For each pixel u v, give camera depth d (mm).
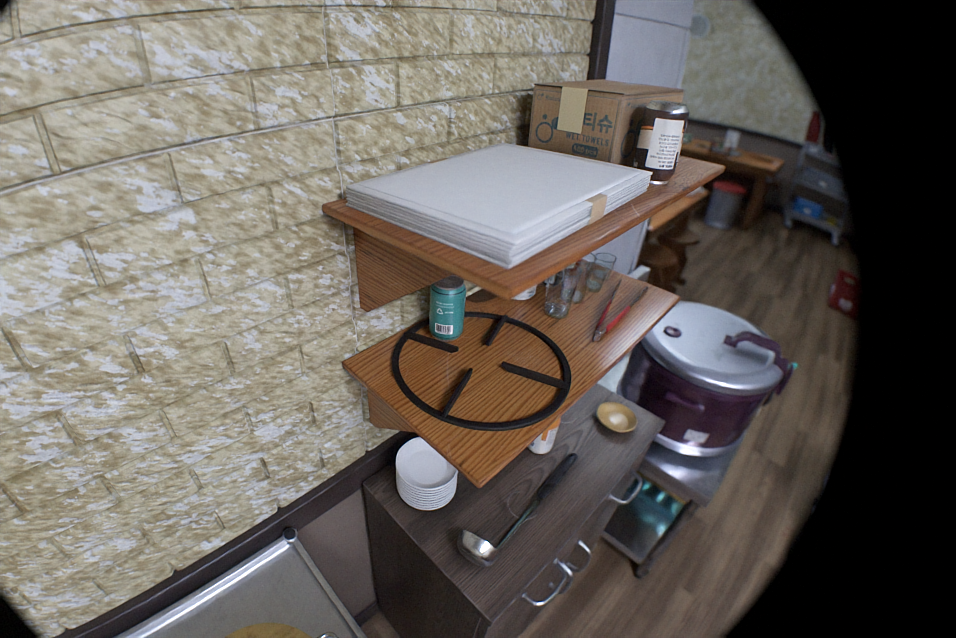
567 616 1344
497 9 652
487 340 758
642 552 1405
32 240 391
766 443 1858
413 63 595
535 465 943
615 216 510
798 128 3939
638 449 956
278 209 558
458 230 436
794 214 3990
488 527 825
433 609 903
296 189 562
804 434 1858
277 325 637
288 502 835
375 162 629
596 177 552
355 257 678
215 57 431
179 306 526
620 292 910
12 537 486
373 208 533
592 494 868
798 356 2369
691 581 1377
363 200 546
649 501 1550
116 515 586
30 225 385
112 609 649
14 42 315
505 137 790
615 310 852
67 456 506
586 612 1347
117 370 506
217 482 699
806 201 4042
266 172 526
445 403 658
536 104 716
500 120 760
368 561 1192
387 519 901
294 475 811
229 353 606
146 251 472
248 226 541
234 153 491
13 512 477
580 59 840
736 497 1643
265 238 568
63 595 578
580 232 472
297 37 476
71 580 574
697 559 1445
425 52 598
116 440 541
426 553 787
